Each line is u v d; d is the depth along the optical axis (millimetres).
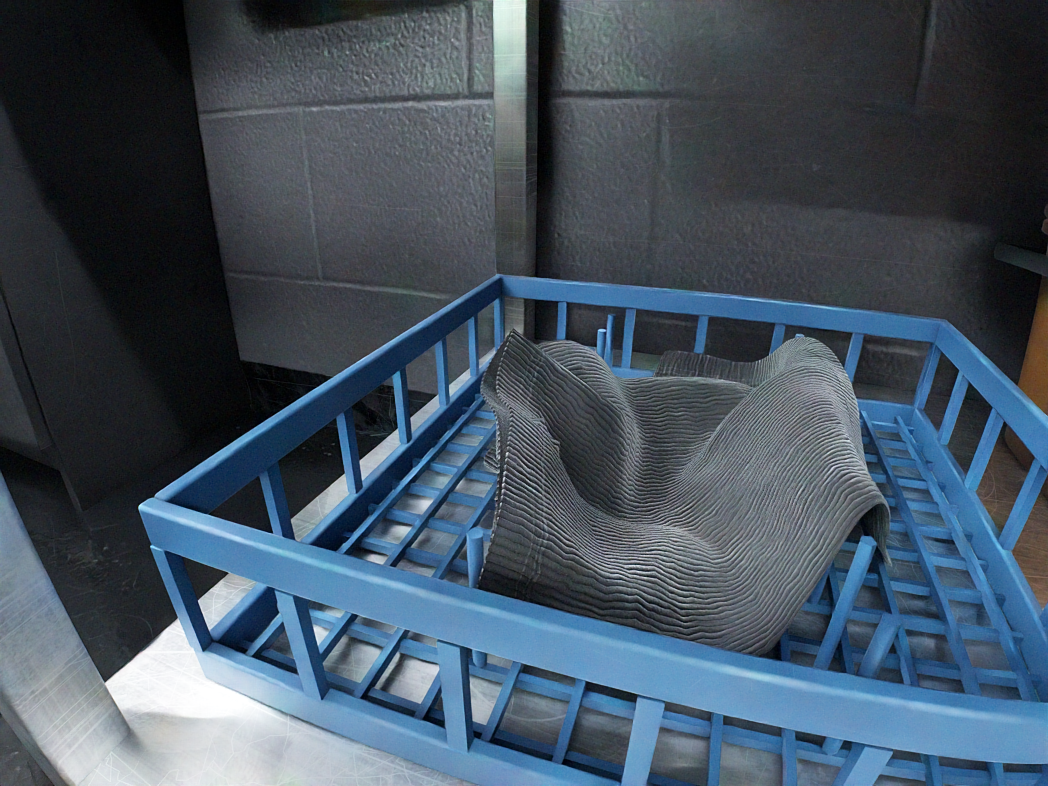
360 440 852
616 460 336
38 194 562
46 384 609
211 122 740
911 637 271
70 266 615
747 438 343
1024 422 291
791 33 482
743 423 356
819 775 210
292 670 251
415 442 412
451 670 182
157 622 523
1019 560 318
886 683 138
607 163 589
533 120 559
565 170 607
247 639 265
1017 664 236
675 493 364
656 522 340
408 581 174
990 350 526
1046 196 454
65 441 641
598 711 241
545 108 587
